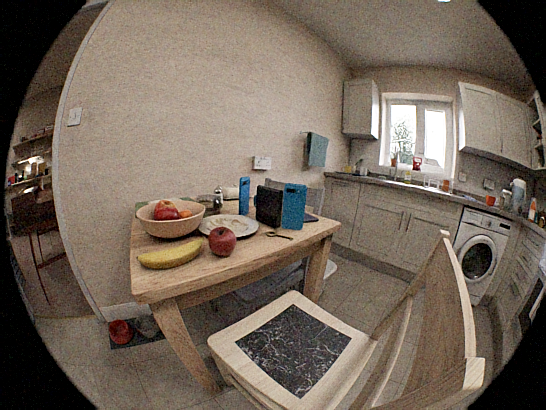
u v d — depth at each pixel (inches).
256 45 35.75
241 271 13.82
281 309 21.98
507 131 18.49
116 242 24.01
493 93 18.56
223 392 16.17
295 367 12.75
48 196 16.17
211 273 11.78
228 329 17.24
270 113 45.66
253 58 36.68
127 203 25.26
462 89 30.57
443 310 4.88
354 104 67.94
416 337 25.92
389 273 56.72
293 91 49.61
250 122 41.96
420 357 3.82
